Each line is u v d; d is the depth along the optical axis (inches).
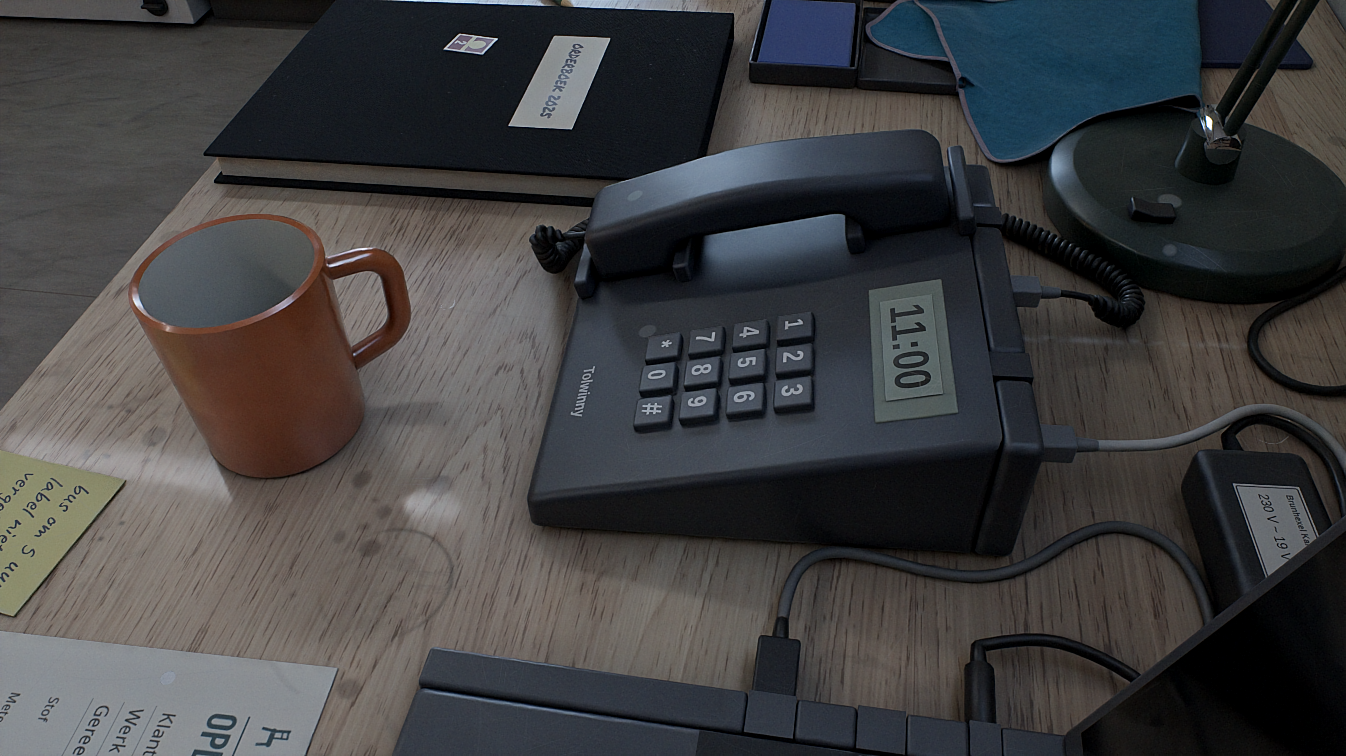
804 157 19.27
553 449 17.76
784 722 14.29
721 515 16.79
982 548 16.71
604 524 17.27
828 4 30.44
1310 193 22.19
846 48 28.47
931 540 16.68
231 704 15.51
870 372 16.92
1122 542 17.15
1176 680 12.00
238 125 25.95
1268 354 20.22
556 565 17.20
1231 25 29.71
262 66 91.75
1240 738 10.67
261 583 17.11
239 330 16.23
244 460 18.30
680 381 18.08
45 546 17.71
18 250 73.31
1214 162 21.91
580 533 17.65
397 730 15.18
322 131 25.60
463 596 16.82
